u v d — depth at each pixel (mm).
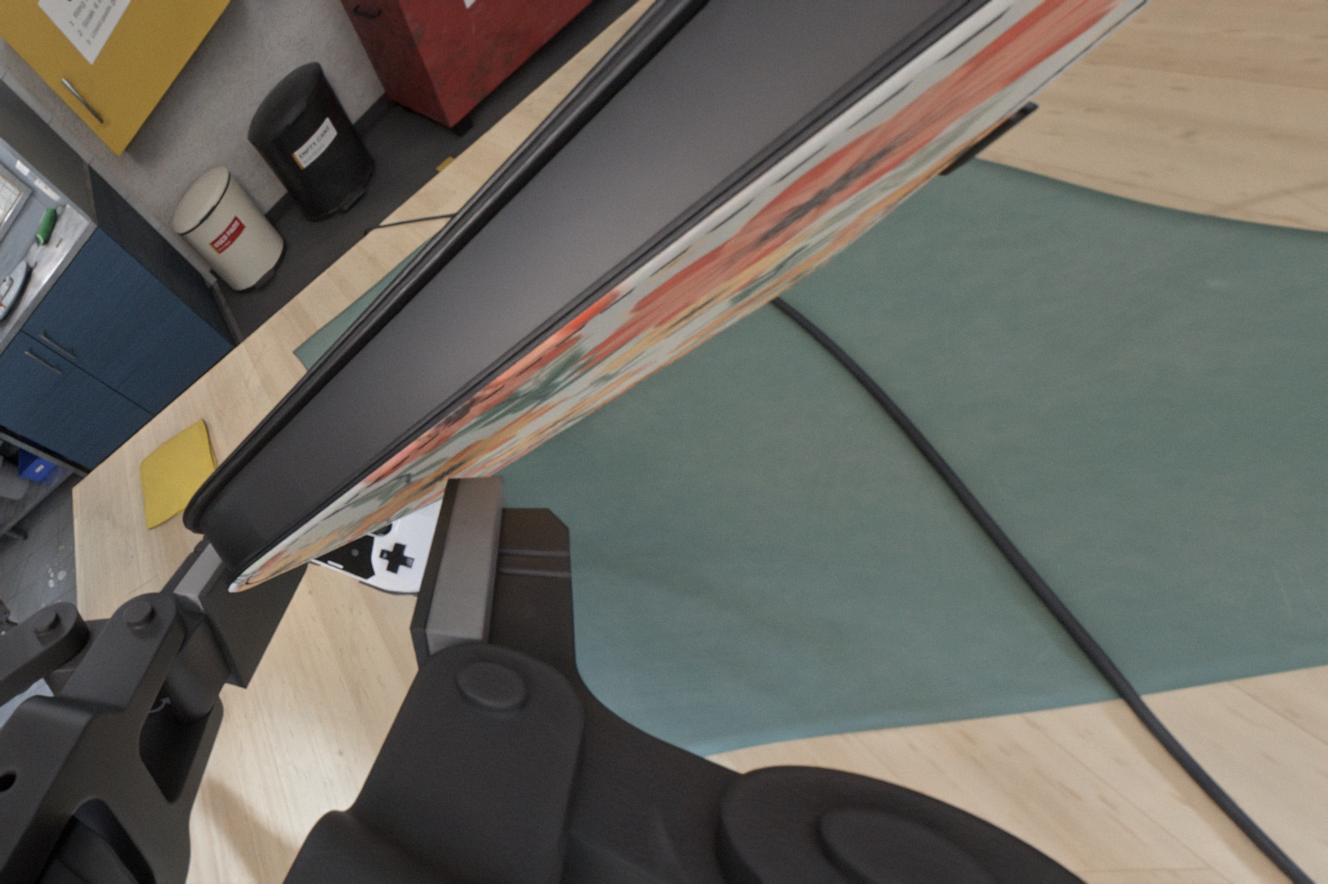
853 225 66
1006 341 214
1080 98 224
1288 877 146
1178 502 176
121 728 56
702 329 87
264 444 52
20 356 1803
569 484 315
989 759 186
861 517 226
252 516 54
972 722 191
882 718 203
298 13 1579
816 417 247
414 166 1614
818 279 265
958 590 202
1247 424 172
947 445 216
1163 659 168
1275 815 150
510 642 50
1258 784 153
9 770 51
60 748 50
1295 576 158
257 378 591
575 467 316
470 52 1326
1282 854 147
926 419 223
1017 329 214
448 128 1563
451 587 55
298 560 72
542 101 434
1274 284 177
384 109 1811
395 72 1535
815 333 256
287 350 568
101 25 1358
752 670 233
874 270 251
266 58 1663
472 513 64
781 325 269
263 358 596
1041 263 214
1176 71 208
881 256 250
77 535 785
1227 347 179
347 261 547
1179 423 181
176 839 63
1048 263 213
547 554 58
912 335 234
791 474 247
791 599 233
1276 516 164
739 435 266
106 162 1869
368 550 361
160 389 1998
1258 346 175
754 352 273
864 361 242
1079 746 175
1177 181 199
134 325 1742
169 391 2011
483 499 65
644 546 278
